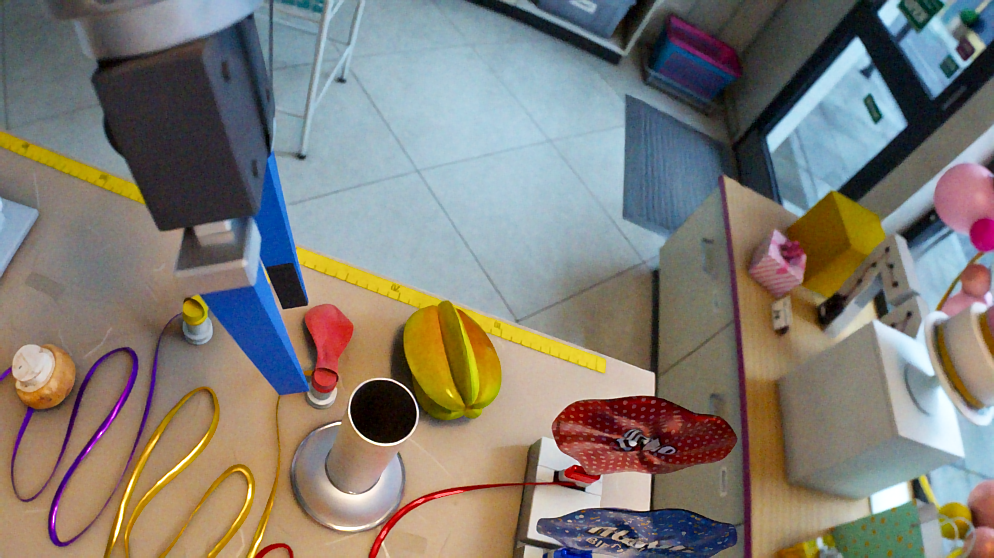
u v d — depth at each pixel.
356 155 1.793
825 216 1.500
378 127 1.896
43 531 0.303
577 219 2.005
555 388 0.523
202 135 0.153
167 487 0.357
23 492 0.310
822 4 2.264
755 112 2.611
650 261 2.030
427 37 2.287
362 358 0.470
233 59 0.162
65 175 0.446
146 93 0.139
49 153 0.448
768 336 1.351
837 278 1.480
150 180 0.159
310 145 1.747
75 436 0.346
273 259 0.276
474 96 2.174
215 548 0.346
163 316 0.421
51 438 0.337
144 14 0.127
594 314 1.799
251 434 0.402
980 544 0.838
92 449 0.347
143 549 0.328
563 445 0.389
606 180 2.187
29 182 0.427
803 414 1.154
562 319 1.741
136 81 0.135
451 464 0.449
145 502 0.344
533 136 2.168
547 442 0.463
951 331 0.885
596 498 0.451
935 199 1.261
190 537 0.346
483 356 0.456
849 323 1.426
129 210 0.455
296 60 1.935
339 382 0.451
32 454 0.325
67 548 0.305
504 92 2.259
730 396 1.291
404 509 0.413
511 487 0.456
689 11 2.786
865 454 0.972
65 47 1.585
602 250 1.967
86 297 0.401
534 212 1.944
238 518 0.363
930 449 0.930
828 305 1.436
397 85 2.050
